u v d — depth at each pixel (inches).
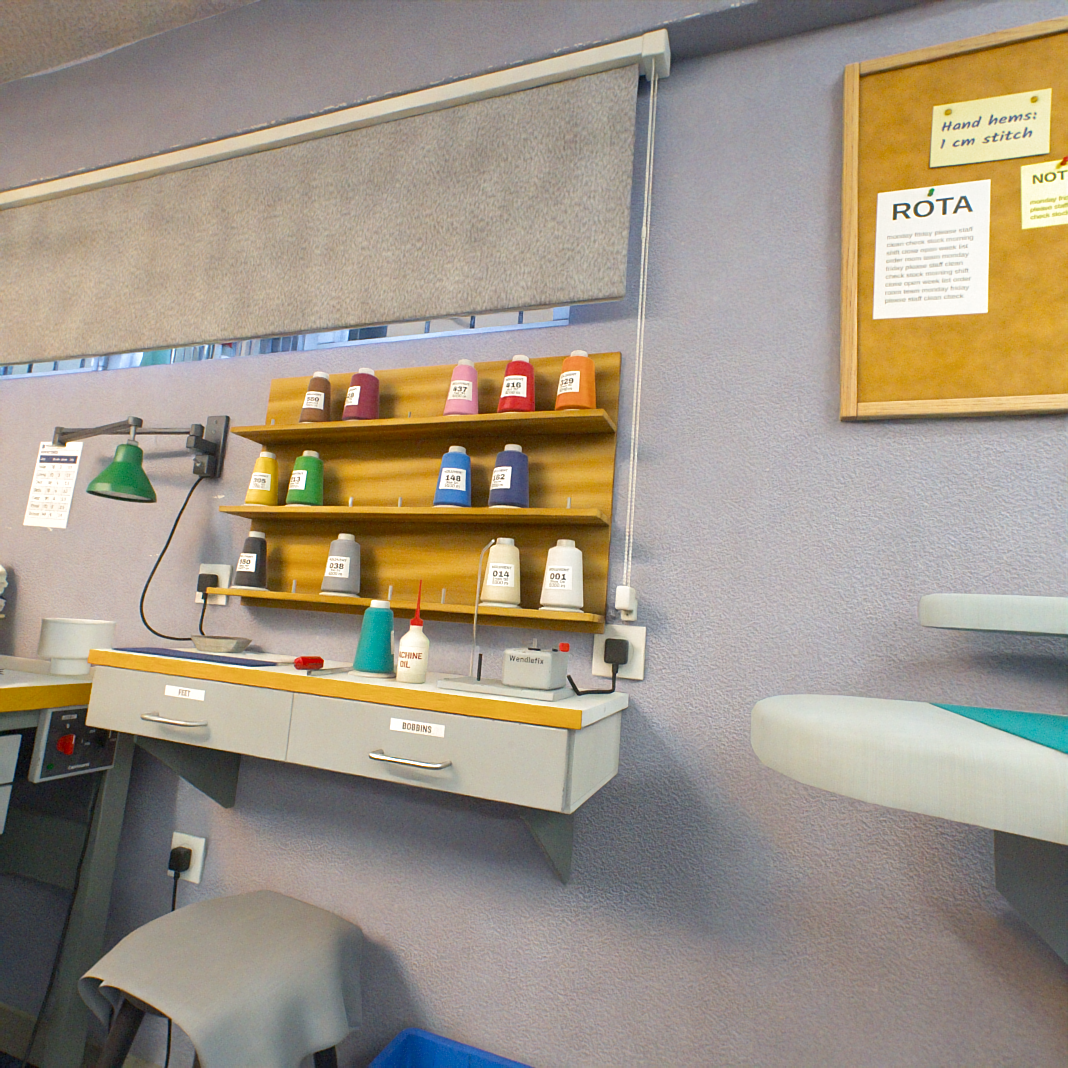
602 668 40.28
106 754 46.49
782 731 20.84
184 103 58.49
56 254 63.42
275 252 52.93
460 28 48.73
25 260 64.99
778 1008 34.52
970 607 30.74
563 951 38.74
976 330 35.87
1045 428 34.50
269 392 53.70
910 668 34.90
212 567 52.38
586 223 43.72
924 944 32.80
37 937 53.01
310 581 48.64
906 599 35.48
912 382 36.58
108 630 49.51
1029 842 24.27
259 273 53.52
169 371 58.23
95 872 46.92
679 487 40.76
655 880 37.61
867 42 41.10
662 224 43.97
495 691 33.01
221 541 52.95
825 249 39.95
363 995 42.62
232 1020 31.15
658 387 42.25
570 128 44.97
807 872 35.04
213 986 32.49
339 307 49.58
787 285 40.41
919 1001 32.51
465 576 44.30
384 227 49.35
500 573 40.37
